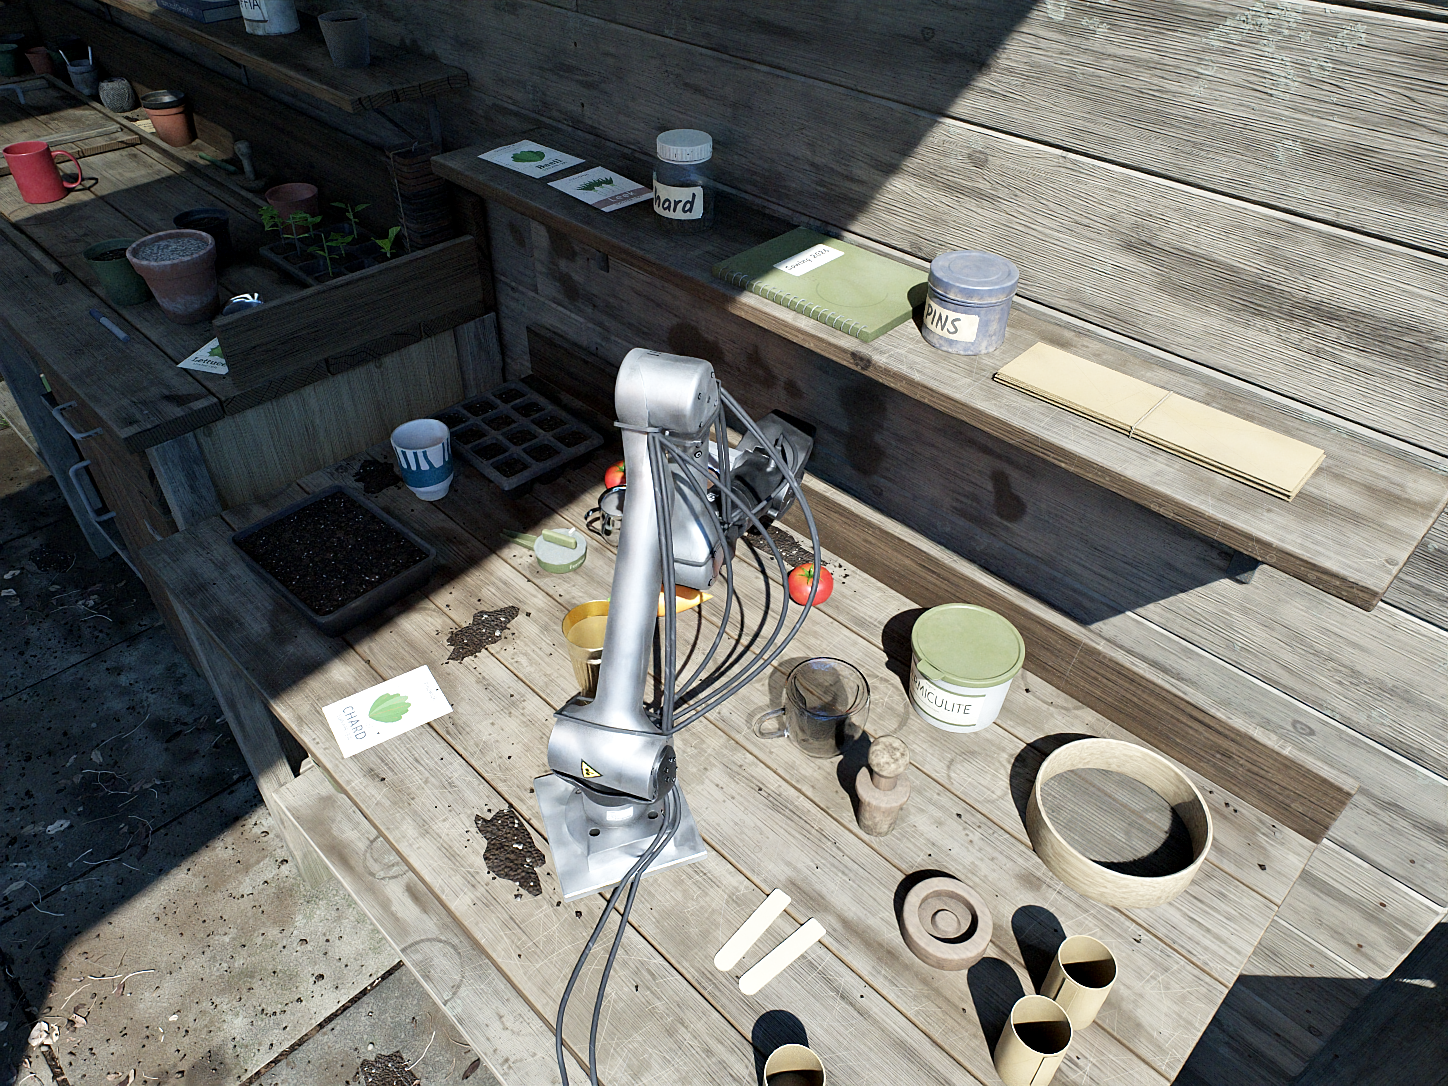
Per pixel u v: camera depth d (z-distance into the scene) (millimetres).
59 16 2626
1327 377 850
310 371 1556
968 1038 883
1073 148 914
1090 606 1142
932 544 1255
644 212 1207
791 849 1026
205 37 1649
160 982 1726
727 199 1241
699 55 1179
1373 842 1023
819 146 1116
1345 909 1084
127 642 2336
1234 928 964
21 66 2683
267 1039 1656
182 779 2046
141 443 1420
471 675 1201
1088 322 986
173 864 1899
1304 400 872
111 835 1946
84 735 2131
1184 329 918
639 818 1007
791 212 1192
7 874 1880
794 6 1056
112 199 2042
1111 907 981
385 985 1727
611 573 1343
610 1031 884
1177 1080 1422
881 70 1017
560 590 1317
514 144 1377
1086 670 1147
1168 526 1023
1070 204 941
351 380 1661
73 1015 1679
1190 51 810
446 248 1627
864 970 929
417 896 1526
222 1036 1659
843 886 994
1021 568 1190
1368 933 1077
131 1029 1666
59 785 2033
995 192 990
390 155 1564
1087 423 867
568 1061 1346
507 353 1831
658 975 923
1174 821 1055
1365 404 838
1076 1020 876
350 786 1078
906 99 1012
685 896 984
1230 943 953
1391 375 814
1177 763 1113
